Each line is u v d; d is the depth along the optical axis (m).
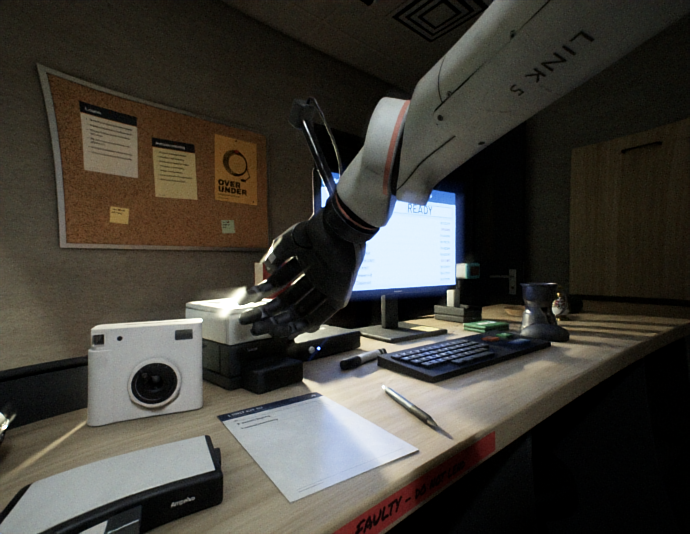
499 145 2.563
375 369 0.678
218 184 2.097
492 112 0.232
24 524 0.272
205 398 0.543
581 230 2.273
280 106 2.377
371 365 0.704
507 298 2.543
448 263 1.151
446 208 1.141
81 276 1.699
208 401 0.531
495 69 0.206
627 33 0.177
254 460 0.370
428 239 1.092
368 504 0.308
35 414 0.490
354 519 0.296
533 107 0.221
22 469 0.389
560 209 2.426
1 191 1.554
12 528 0.271
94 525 0.267
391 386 0.585
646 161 2.072
